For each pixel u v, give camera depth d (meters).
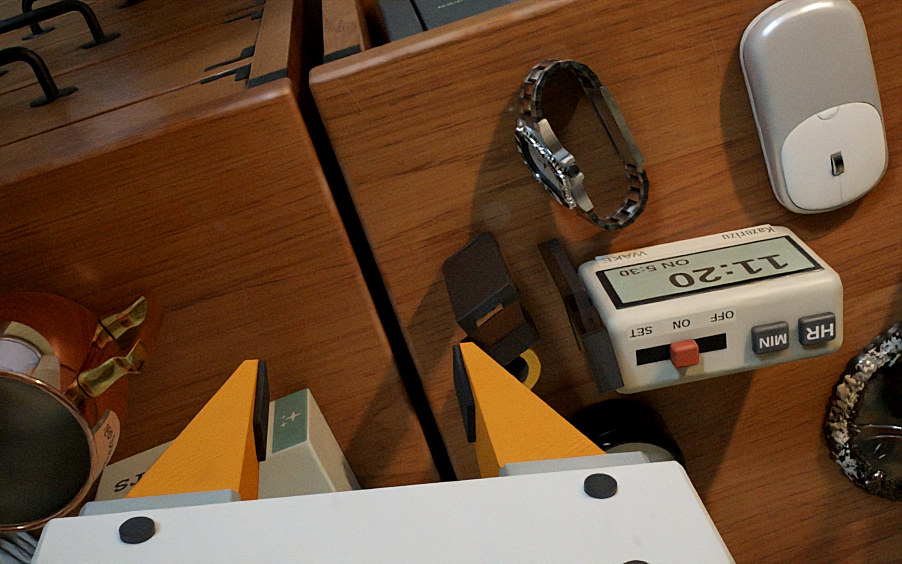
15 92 0.781
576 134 0.528
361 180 0.524
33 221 0.513
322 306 0.549
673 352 0.493
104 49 0.838
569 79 0.516
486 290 0.490
